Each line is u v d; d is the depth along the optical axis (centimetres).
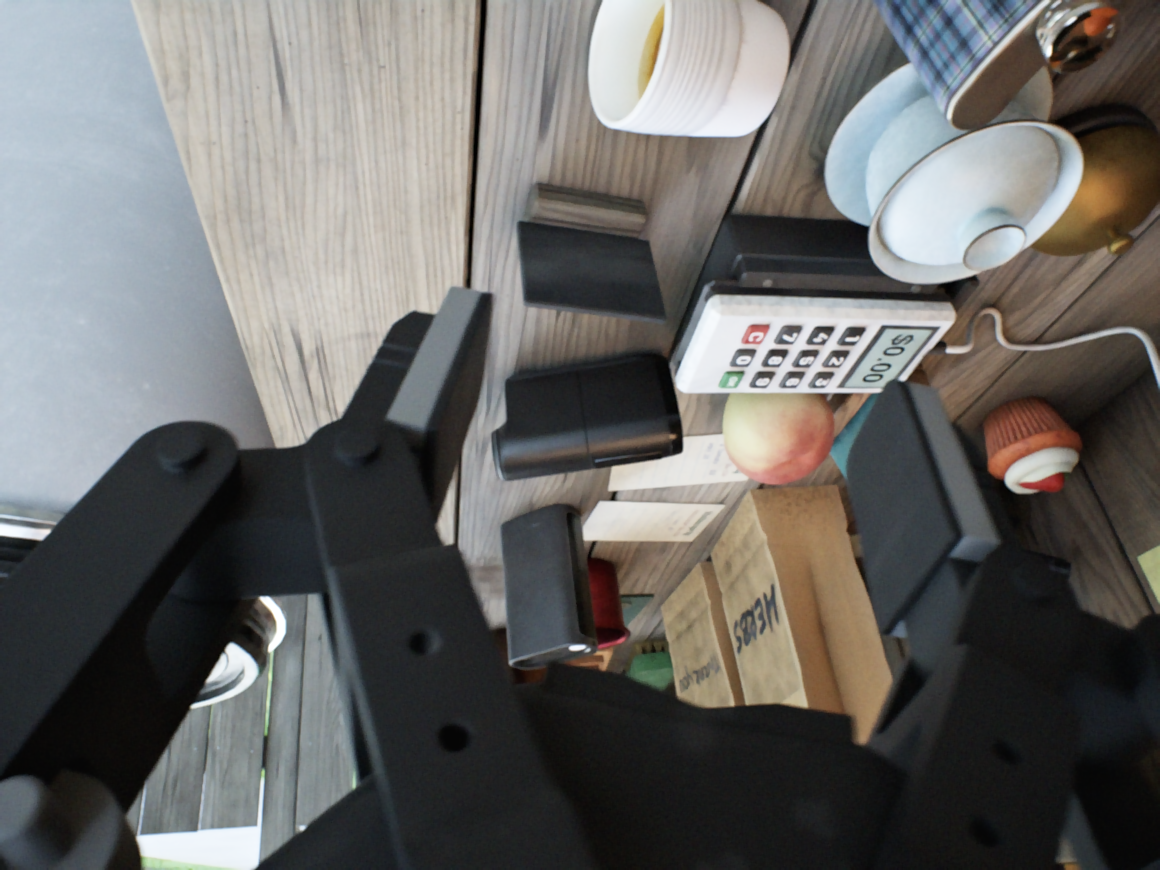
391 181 37.8
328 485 8.3
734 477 69.6
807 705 62.0
